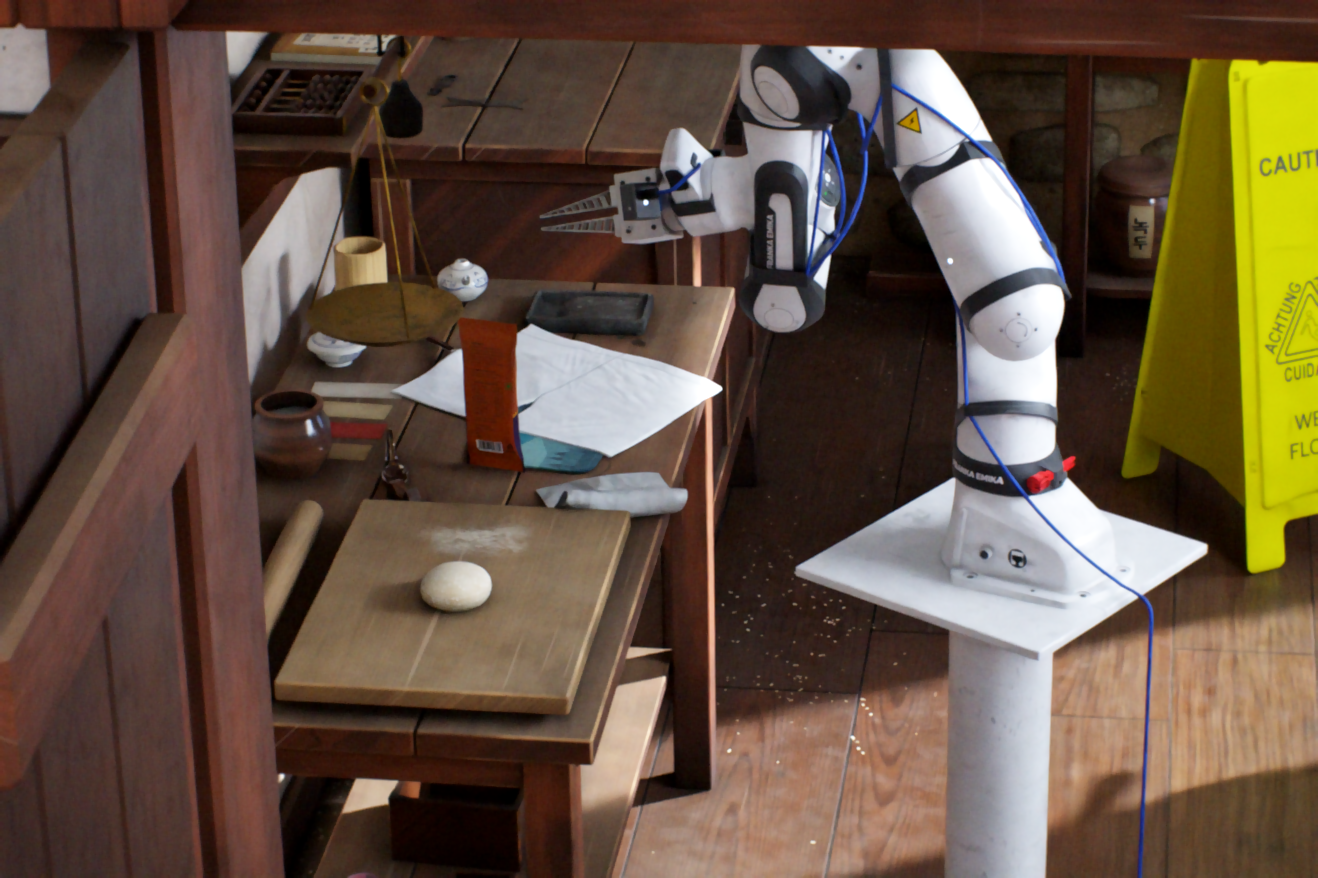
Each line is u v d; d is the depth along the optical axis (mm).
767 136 4181
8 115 2276
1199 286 5922
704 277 5463
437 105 5329
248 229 4715
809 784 5292
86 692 2106
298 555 4246
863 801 5246
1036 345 4003
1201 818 5186
